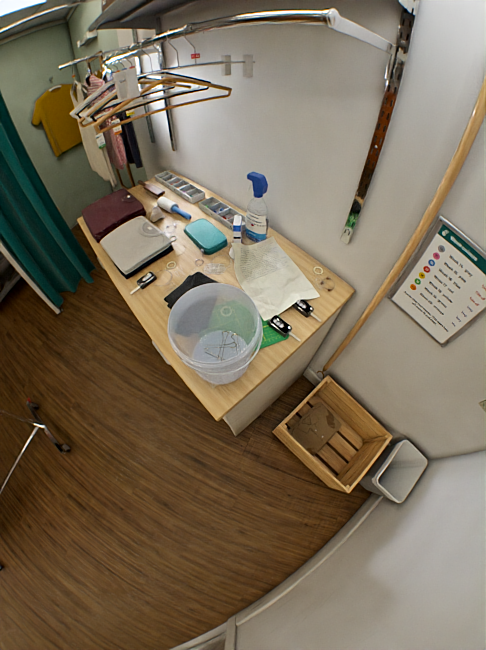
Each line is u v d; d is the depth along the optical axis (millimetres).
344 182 574
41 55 778
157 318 729
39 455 1159
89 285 1874
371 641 248
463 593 206
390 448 1050
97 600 696
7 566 621
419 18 141
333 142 512
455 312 514
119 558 900
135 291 780
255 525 1075
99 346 1594
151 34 540
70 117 1479
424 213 453
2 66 558
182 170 1147
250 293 774
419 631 188
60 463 1159
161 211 951
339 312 935
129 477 1177
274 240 892
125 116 798
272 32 351
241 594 841
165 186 1121
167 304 754
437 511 593
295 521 1084
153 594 797
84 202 2296
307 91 446
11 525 832
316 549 987
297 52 369
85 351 1570
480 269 398
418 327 659
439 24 126
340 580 642
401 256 538
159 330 709
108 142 928
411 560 478
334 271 825
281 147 642
